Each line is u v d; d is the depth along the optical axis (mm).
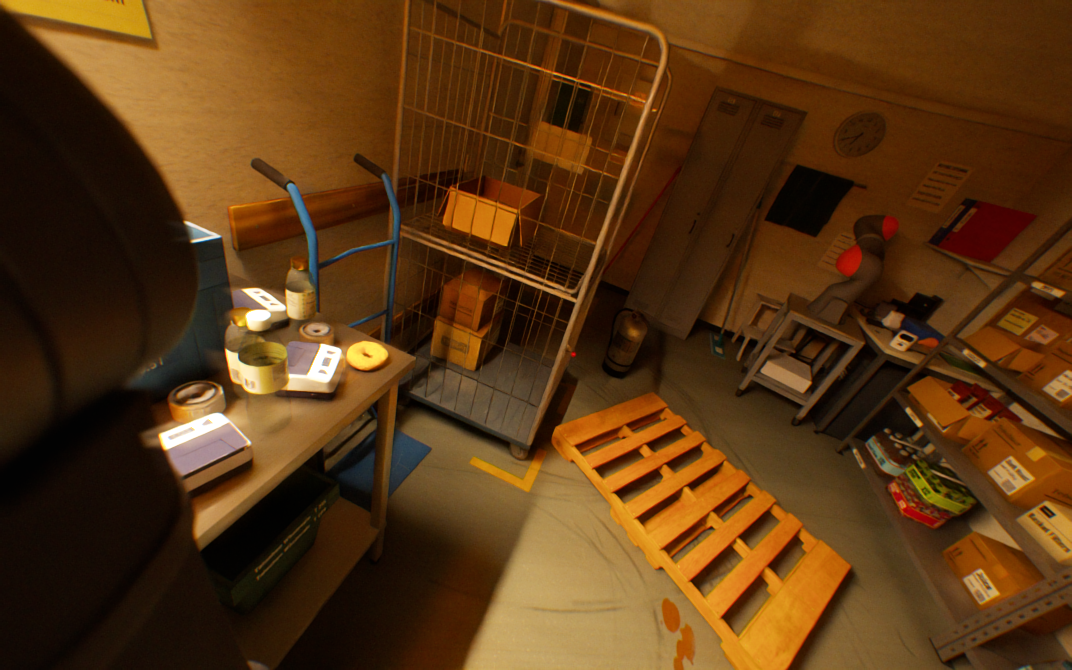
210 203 983
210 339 729
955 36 2575
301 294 883
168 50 810
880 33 2659
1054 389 1718
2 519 73
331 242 1413
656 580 1607
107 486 92
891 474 2328
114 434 91
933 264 3084
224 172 985
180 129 873
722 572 1716
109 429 89
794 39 2790
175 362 687
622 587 1547
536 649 1303
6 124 66
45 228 68
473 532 1573
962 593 1806
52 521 82
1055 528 1540
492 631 1312
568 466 1982
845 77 2792
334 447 1721
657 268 3308
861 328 2790
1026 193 2763
